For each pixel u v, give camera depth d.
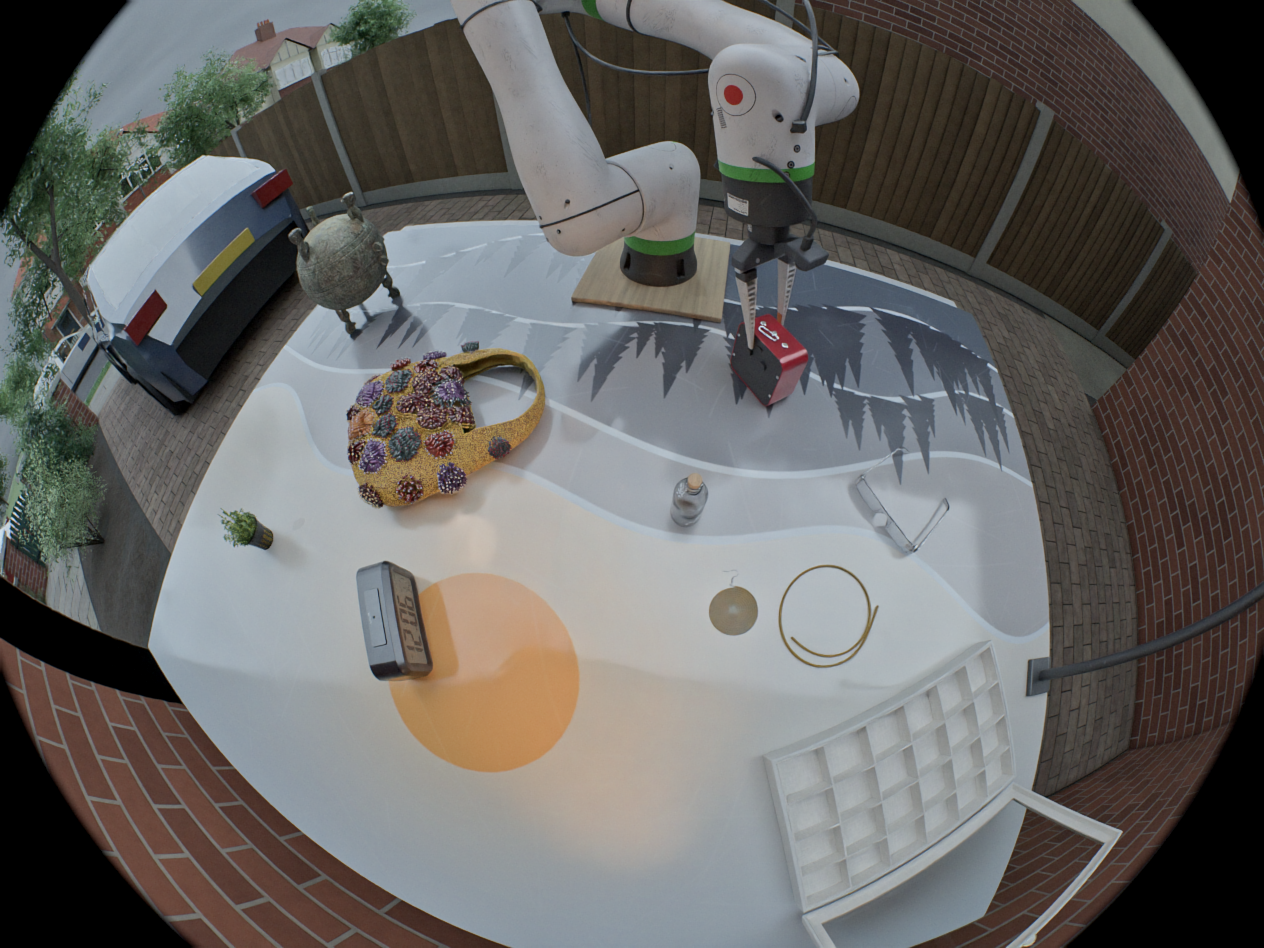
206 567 0.427
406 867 0.236
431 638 0.410
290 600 0.418
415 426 0.479
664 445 0.545
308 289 0.572
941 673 0.334
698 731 0.356
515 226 0.885
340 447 0.556
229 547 0.452
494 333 0.673
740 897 0.230
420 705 0.364
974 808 0.213
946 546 0.445
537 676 0.392
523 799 0.311
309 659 0.377
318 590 0.431
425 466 0.467
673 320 0.675
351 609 0.421
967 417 0.560
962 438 0.537
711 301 0.685
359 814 0.269
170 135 3.693
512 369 0.625
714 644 0.408
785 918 0.200
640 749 0.347
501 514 0.496
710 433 0.553
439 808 0.294
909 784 0.262
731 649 0.404
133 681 0.246
